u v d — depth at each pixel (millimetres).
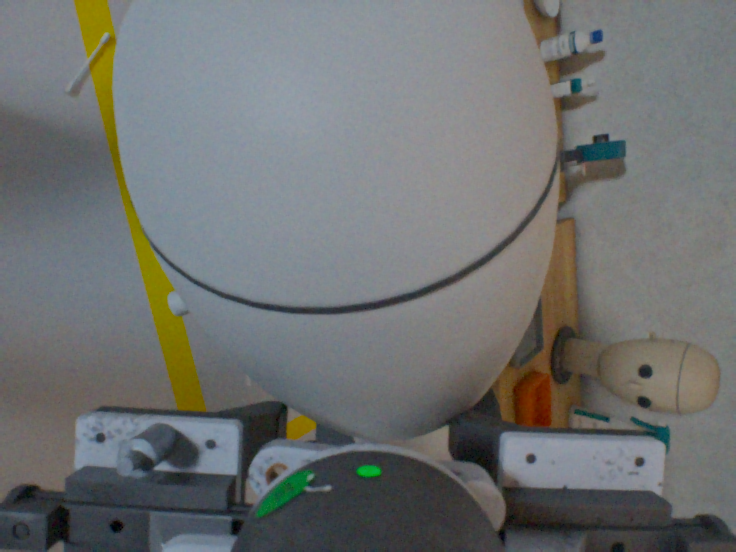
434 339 116
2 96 383
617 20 988
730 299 975
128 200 463
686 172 973
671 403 899
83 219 435
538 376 994
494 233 107
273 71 90
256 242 100
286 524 66
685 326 1051
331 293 103
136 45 109
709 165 941
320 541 58
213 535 92
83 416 115
